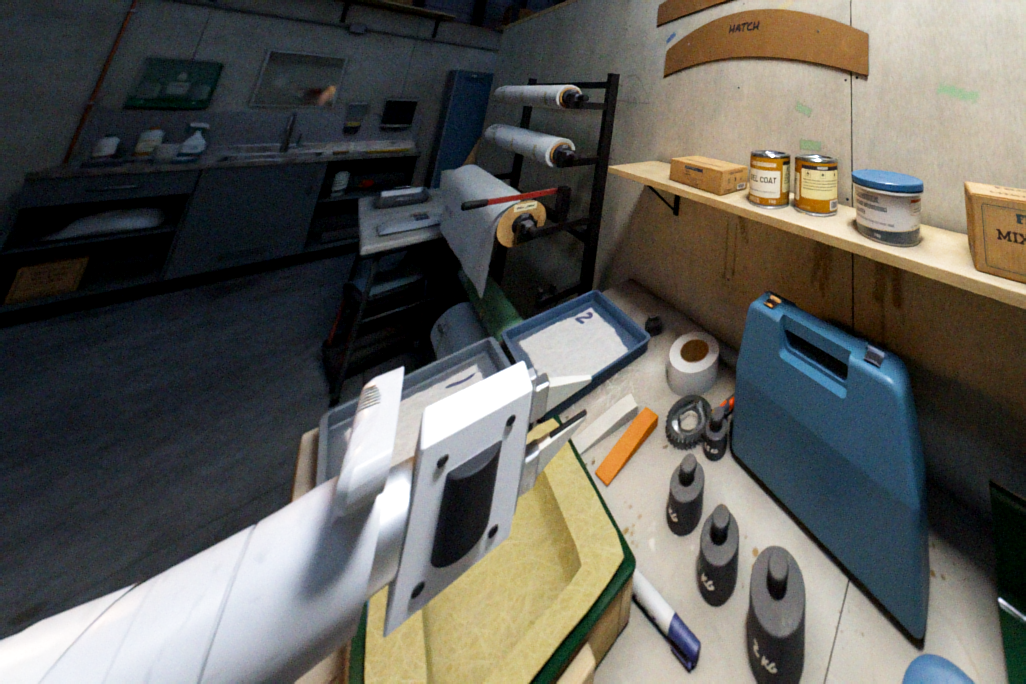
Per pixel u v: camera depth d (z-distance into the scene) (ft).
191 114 8.228
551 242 5.402
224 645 0.472
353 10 10.570
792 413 1.756
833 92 2.712
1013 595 1.357
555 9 7.294
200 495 3.719
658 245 3.731
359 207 6.727
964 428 1.841
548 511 1.530
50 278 6.349
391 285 5.780
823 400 1.678
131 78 7.661
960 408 1.867
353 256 9.200
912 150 2.262
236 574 0.509
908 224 1.743
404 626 1.144
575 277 4.734
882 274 2.240
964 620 1.367
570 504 1.517
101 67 7.398
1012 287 1.365
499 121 8.427
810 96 2.841
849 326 2.312
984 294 1.396
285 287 7.620
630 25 5.046
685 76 3.974
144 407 4.672
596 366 2.552
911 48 2.387
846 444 1.566
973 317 1.902
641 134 4.337
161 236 7.818
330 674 1.157
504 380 0.827
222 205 7.687
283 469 4.016
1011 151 1.929
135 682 0.430
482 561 1.369
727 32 3.621
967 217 1.748
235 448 4.216
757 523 1.649
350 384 5.220
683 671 1.204
